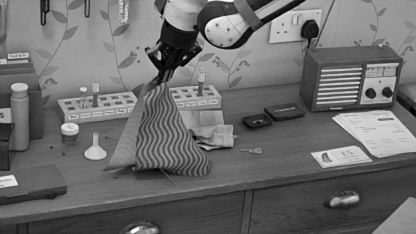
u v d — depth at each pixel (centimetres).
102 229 196.5
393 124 231.4
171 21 176.2
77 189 193.2
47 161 202.2
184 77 235.6
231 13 160.8
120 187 195.3
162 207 199.9
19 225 188.0
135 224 199.0
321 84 230.3
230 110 231.3
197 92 231.5
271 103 236.7
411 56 261.1
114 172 200.4
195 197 198.3
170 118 195.5
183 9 173.0
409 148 220.9
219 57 236.7
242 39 163.8
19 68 210.5
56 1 212.4
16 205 186.1
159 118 194.0
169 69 189.6
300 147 217.3
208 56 235.3
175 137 196.6
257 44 239.3
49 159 203.0
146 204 194.1
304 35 240.4
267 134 221.7
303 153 214.8
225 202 206.0
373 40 253.2
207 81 238.8
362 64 230.9
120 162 196.2
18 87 198.8
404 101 268.3
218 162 207.9
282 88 245.2
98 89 218.6
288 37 240.9
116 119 222.1
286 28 239.3
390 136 225.6
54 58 219.1
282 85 246.9
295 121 228.9
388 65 233.6
